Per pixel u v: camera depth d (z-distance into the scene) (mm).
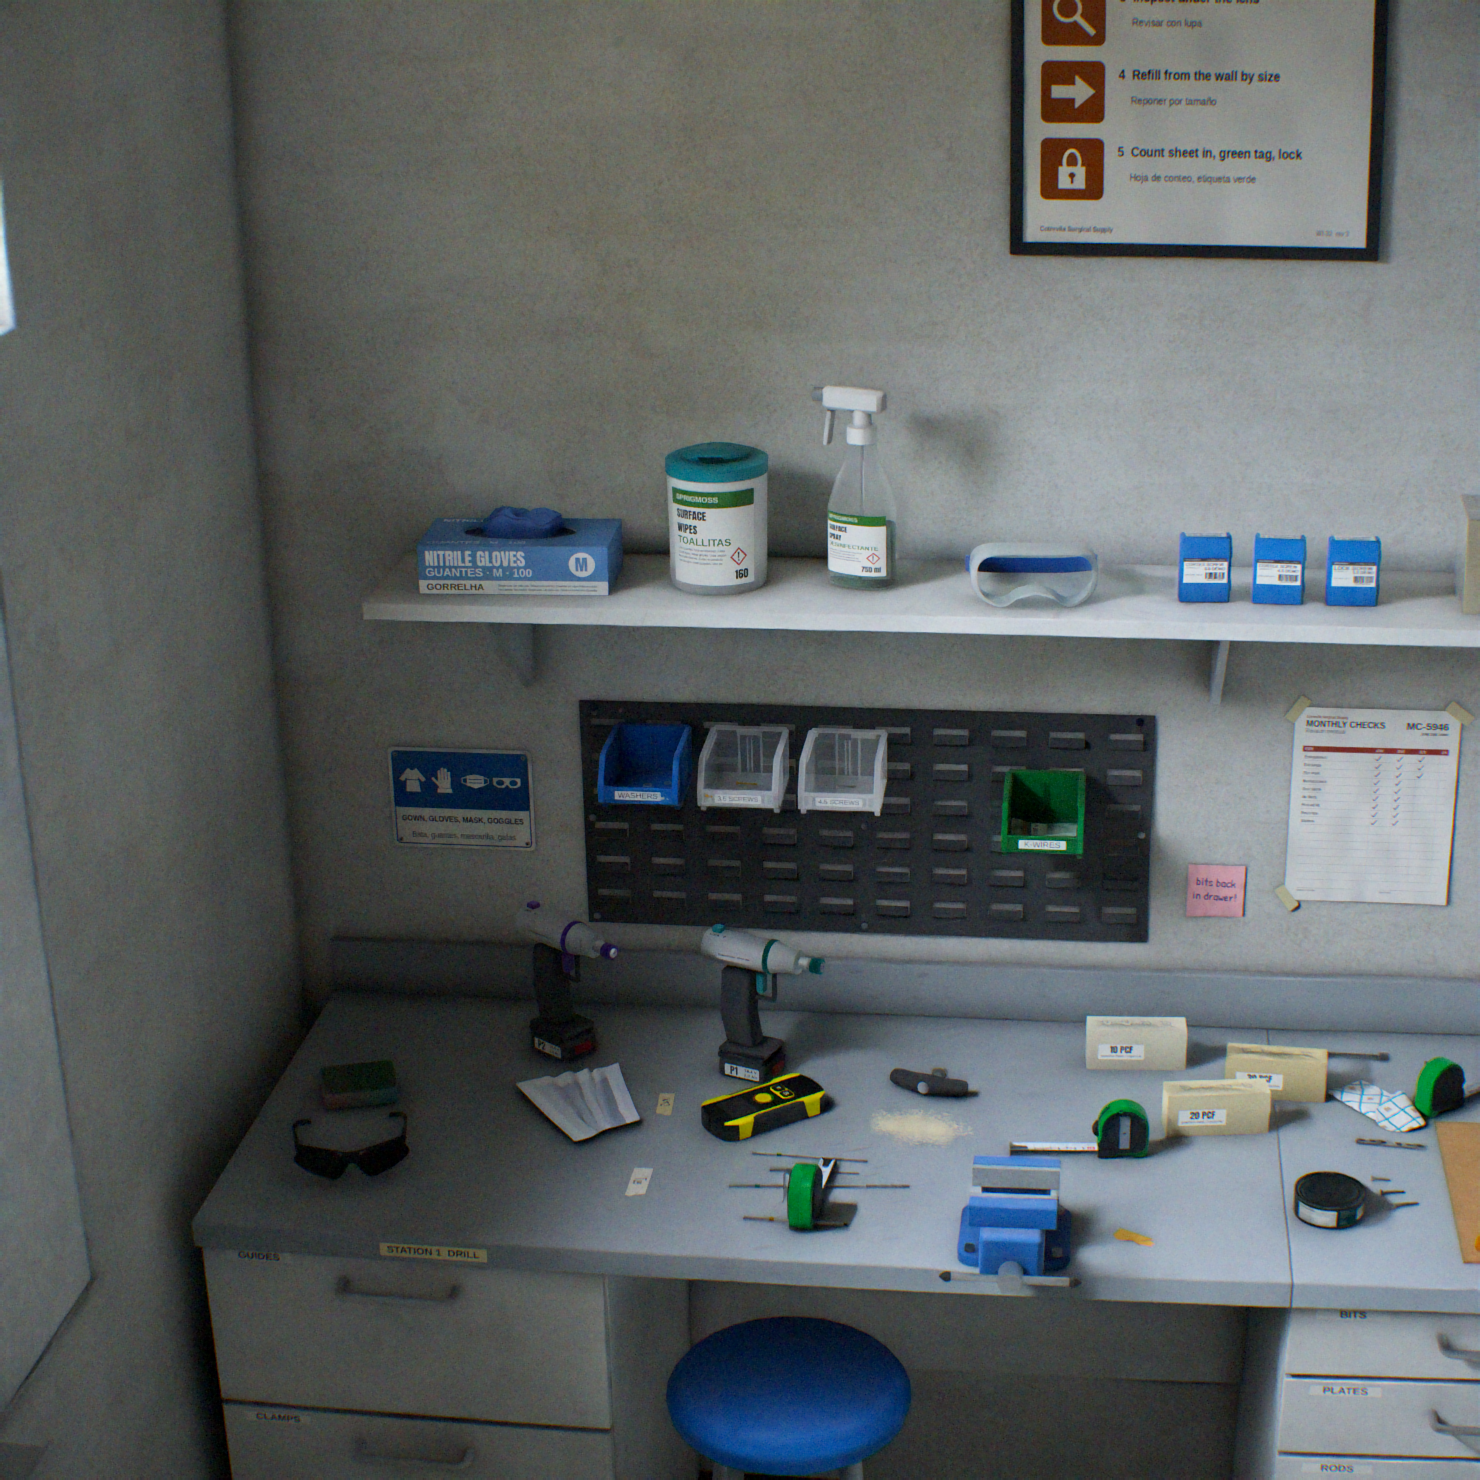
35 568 2745
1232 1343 3695
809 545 3417
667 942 3649
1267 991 3528
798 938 3619
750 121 3233
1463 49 3079
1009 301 3268
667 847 3592
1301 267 3201
